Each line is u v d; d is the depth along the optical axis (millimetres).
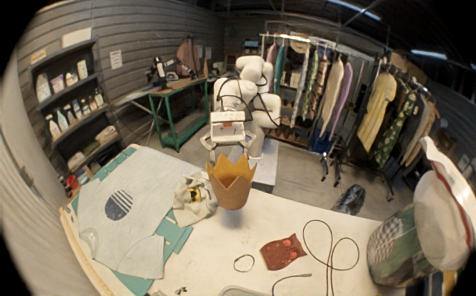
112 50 1001
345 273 317
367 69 3355
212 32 2684
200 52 2660
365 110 1118
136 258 327
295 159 1959
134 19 998
